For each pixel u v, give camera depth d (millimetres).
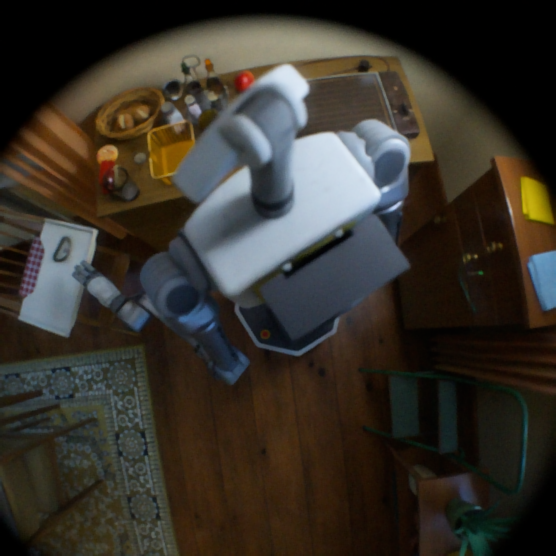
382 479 1602
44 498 1314
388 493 1599
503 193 632
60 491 1403
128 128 848
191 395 1704
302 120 271
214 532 1695
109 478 1752
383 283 388
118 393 1742
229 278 452
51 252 965
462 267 899
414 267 1262
